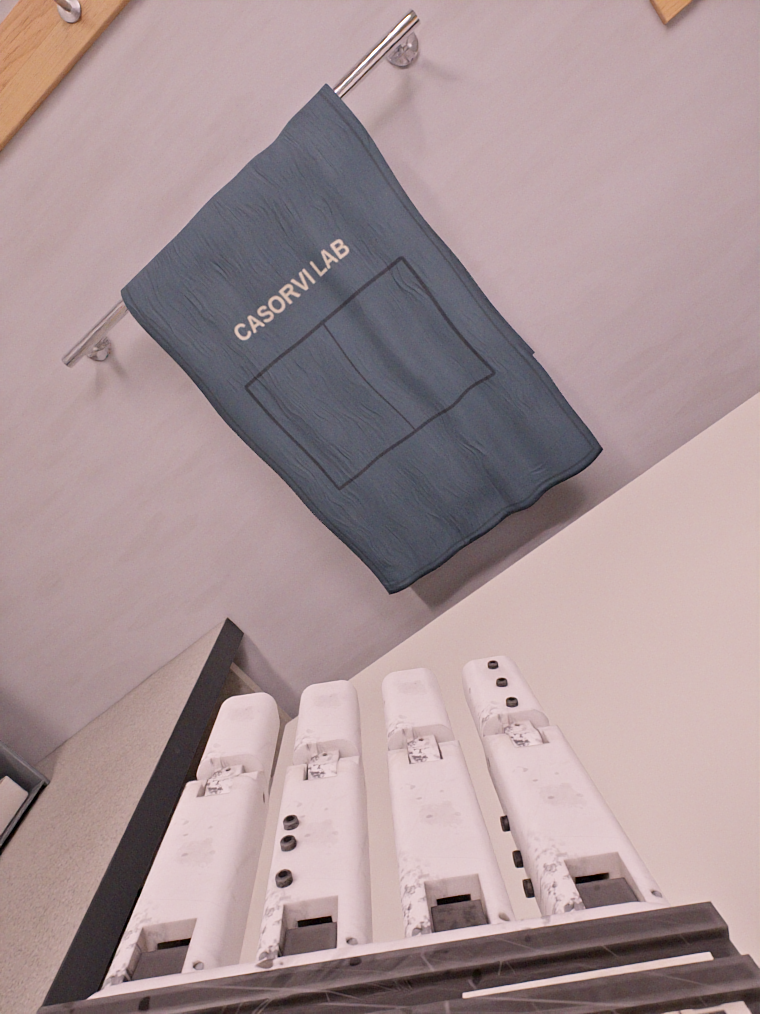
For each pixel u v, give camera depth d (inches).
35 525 40.47
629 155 32.16
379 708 25.46
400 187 30.17
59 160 33.34
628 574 21.31
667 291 34.23
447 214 33.42
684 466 23.98
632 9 30.14
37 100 31.99
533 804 4.25
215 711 42.85
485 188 32.93
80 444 38.53
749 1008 2.40
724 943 2.68
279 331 32.53
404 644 28.13
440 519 35.77
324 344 32.58
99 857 26.33
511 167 32.56
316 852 4.10
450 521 35.63
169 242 31.83
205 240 31.18
